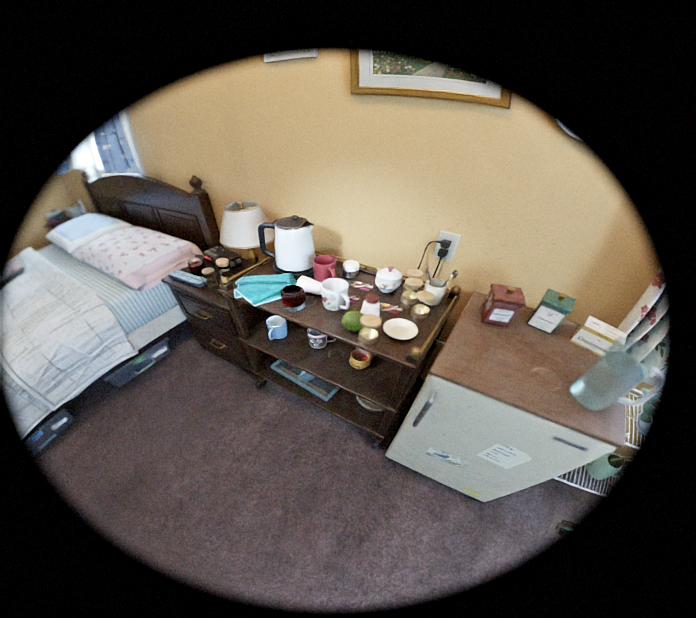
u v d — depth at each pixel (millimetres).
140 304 1393
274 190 1148
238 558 962
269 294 972
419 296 857
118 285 1364
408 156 802
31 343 999
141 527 1018
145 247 1423
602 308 800
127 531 995
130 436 1338
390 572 931
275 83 808
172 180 1427
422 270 1065
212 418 1434
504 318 773
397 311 932
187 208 1439
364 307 839
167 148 1270
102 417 1409
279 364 1494
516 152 651
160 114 1124
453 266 987
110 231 1684
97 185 1782
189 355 1759
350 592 874
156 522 1043
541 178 664
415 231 969
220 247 1487
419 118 709
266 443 1340
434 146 746
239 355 1552
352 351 1099
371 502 1140
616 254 679
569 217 691
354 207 1023
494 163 700
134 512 1064
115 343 1277
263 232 1034
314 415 1456
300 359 1159
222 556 964
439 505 1123
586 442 565
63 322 1090
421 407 812
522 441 682
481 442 781
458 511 1101
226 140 1076
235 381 1614
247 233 1098
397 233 1010
